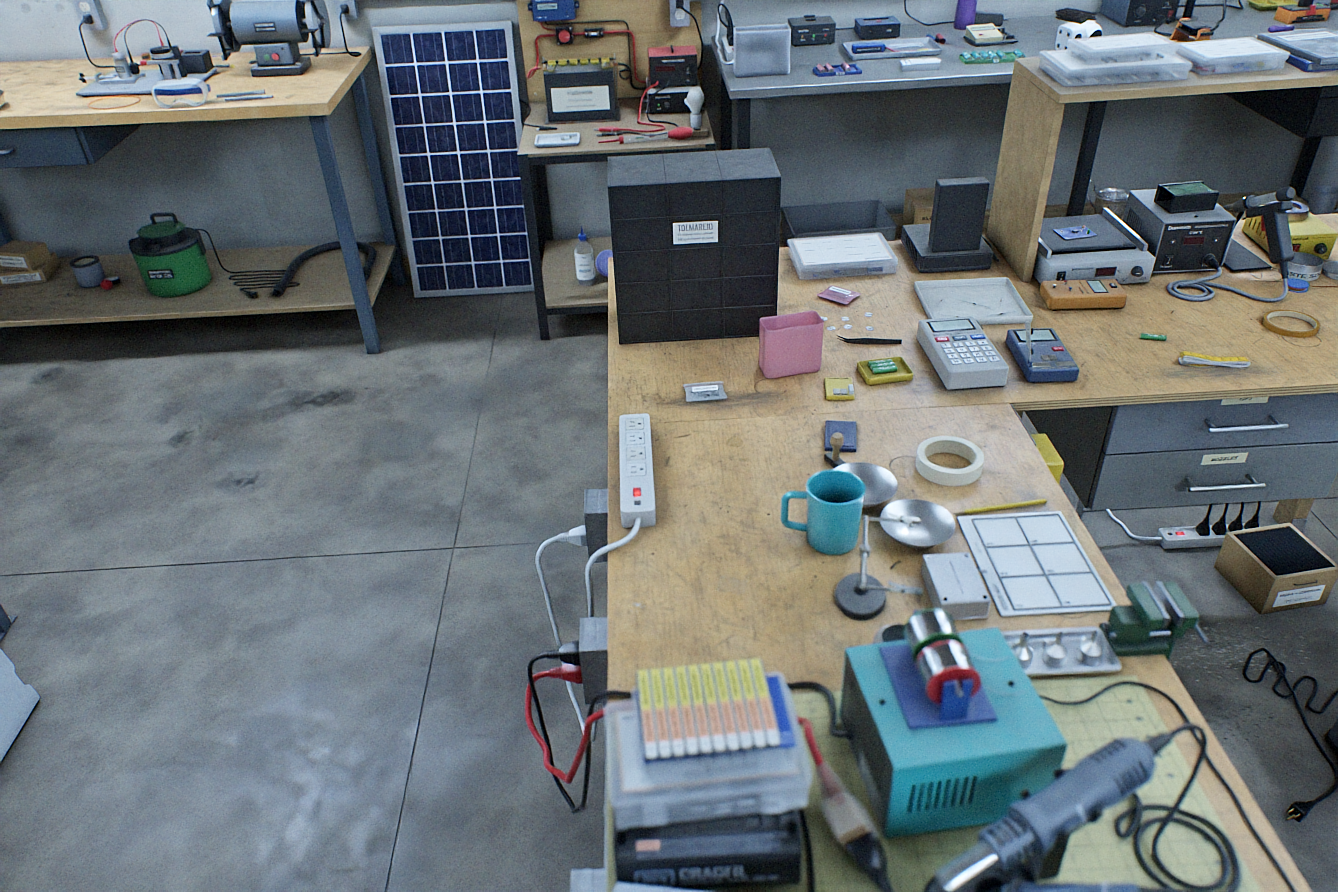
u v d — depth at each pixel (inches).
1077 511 108.02
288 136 152.62
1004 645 43.02
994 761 38.80
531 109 146.80
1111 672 47.79
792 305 79.73
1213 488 72.15
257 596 104.35
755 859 38.26
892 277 83.01
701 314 74.65
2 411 136.55
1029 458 61.85
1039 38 136.10
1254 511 108.79
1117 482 73.31
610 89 138.67
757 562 55.10
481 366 141.24
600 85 138.31
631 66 147.35
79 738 90.27
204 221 159.76
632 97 149.63
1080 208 135.93
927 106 153.86
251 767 86.77
